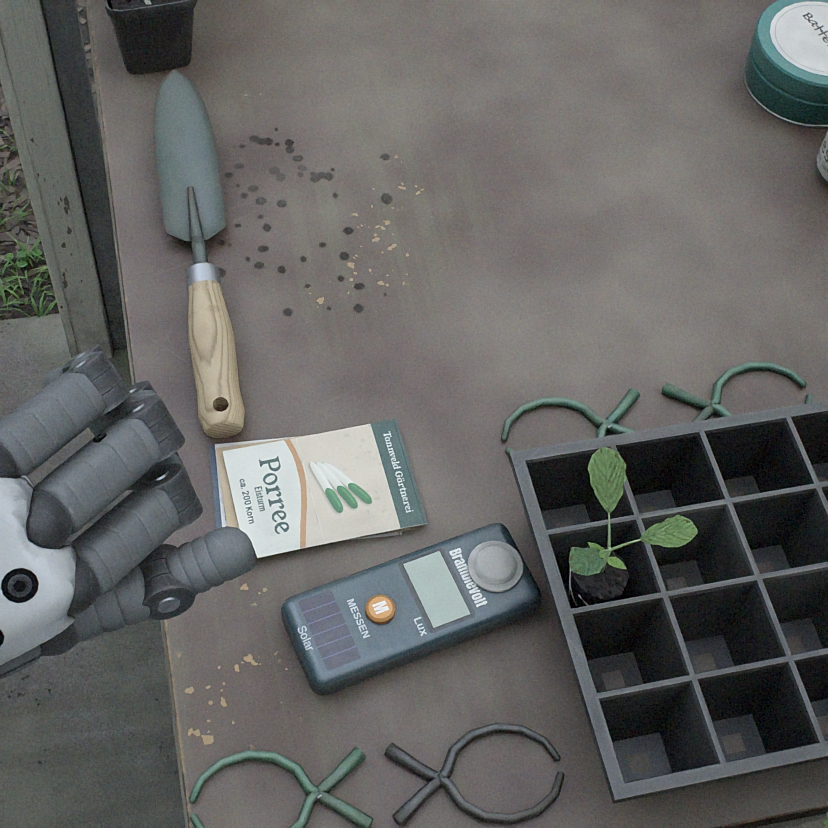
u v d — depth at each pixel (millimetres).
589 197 1050
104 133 1057
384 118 1081
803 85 1067
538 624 861
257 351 958
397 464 907
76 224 1668
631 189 1056
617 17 1157
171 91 1050
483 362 964
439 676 839
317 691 819
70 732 1626
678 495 906
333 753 810
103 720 1636
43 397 335
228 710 820
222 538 356
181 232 1002
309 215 1025
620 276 1011
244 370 949
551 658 849
